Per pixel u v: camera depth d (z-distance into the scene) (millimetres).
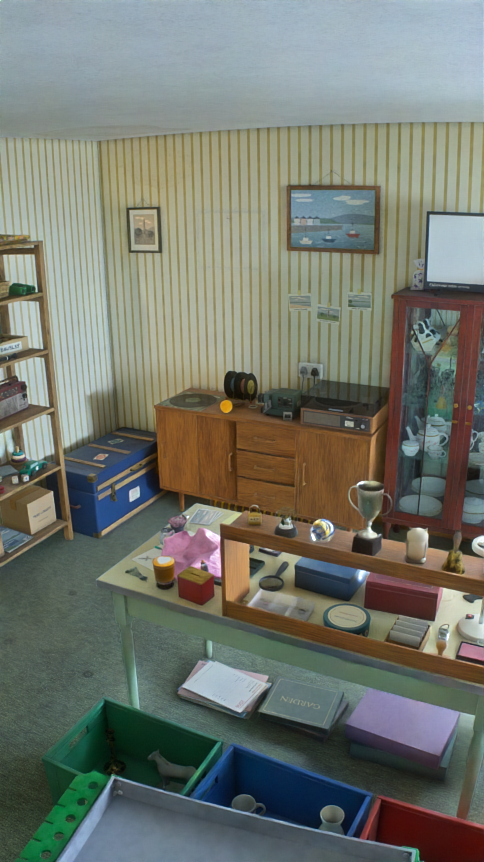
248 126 3786
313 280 4036
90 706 2819
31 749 2574
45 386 4366
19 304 4048
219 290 4352
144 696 2880
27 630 3332
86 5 1178
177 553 2543
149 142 4242
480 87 2188
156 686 2942
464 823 1895
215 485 4306
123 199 4467
